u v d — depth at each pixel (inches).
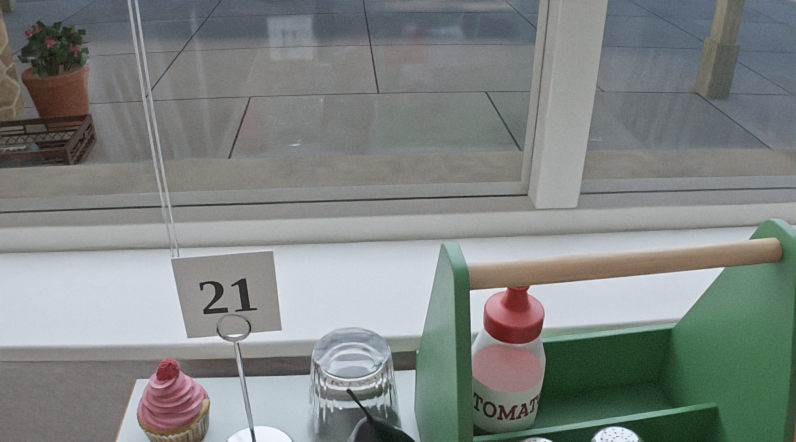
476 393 19.51
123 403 26.54
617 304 26.82
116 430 27.34
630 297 27.24
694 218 32.16
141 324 25.10
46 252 29.34
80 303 26.09
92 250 29.78
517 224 31.29
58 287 26.99
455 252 15.26
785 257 16.38
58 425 26.93
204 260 16.74
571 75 27.76
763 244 16.46
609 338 22.29
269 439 21.23
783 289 16.51
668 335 22.72
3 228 28.75
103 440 27.61
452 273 14.74
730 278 18.93
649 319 25.96
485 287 15.48
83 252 29.43
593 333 22.33
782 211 32.53
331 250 30.07
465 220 30.90
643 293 27.49
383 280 28.11
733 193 32.98
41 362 25.04
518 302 18.18
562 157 29.76
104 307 25.93
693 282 28.20
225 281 17.18
